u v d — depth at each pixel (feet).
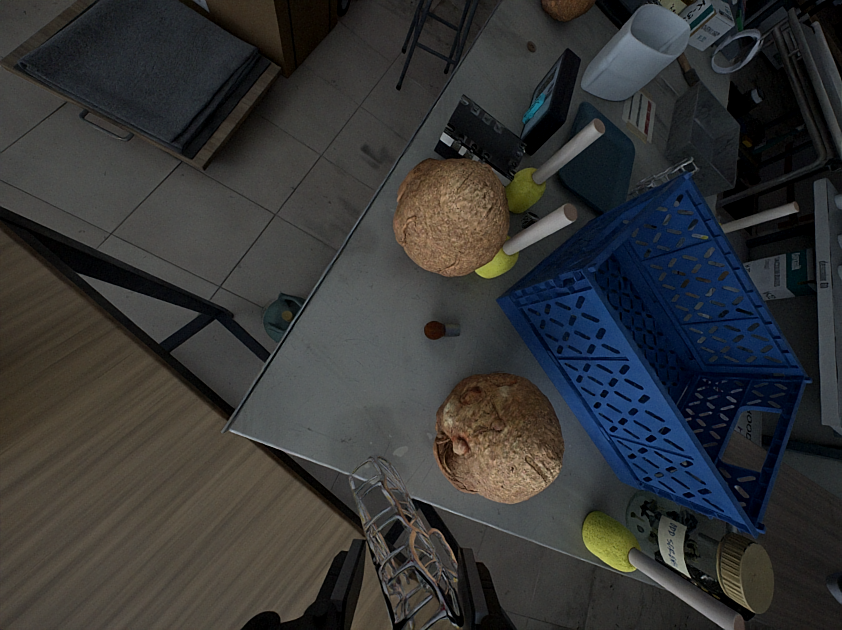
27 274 0.932
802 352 3.868
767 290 4.060
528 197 1.130
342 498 3.565
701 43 2.212
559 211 0.746
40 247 1.041
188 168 3.534
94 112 2.950
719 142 2.025
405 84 4.971
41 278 0.942
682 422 0.796
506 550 4.250
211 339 3.334
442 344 1.022
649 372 0.779
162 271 3.268
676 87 2.019
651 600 5.107
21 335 0.904
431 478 0.929
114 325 0.991
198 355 3.264
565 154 0.955
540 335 1.057
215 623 0.961
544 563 4.447
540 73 1.480
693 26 2.099
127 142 3.346
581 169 1.455
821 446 3.283
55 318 0.939
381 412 0.905
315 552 1.097
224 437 1.052
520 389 0.751
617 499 1.203
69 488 0.888
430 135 1.154
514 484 0.654
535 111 1.264
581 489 1.143
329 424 0.844
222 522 1.010
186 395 1.031
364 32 4.833
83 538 0.882
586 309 0.815
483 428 0.682
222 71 3.379
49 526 0.860
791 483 1.749
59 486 0.881
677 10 2.015
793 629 1.520
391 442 0.901
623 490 1.223
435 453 0.788
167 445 0.990
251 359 3.449
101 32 3.007
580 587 4.613
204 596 0.962
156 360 1.018
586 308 0.813
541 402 0.737
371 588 1.147
